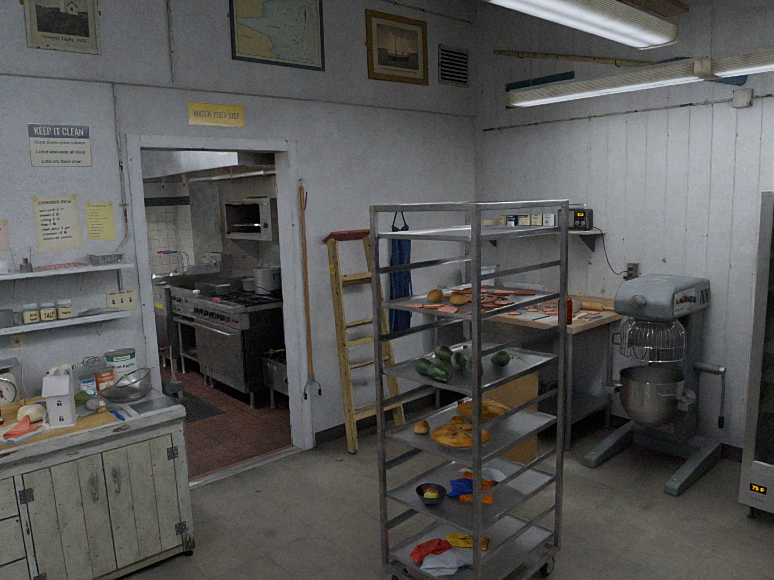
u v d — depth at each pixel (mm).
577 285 4439
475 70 4853
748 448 2960
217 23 3377
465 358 2434
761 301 2834
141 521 2729
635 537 2947
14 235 2857
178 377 5991
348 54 4004
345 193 4168
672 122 3758
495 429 2504
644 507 3227
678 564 2710
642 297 3358
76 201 3028
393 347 4622
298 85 3773
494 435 2442
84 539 2563
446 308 2215
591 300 4337
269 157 4080
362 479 3689
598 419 4443
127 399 2850
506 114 4719
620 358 4251
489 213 4979
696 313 3649
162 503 2789
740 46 3398
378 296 2387
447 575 2405
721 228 3620
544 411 4124
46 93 2884
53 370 2876
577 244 4395
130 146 3169
